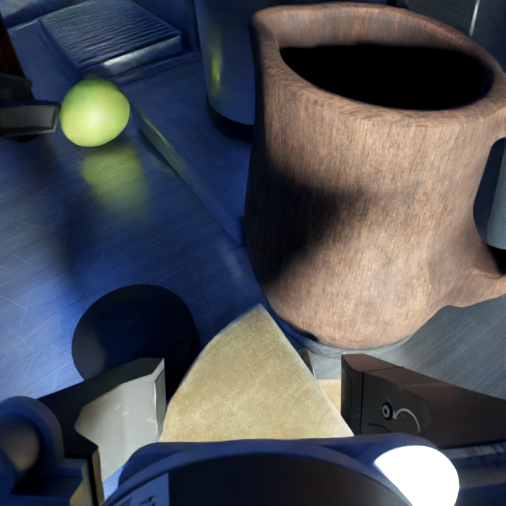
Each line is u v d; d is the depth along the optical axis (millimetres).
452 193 171
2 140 466
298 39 206
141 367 148
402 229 179
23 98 393
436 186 165
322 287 208
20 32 697
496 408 100
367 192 167
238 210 323
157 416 144
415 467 59
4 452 66
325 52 216
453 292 227
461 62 188
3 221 378
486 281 211
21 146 454
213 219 361
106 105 394
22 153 445
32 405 80
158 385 148
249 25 187
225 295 312
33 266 341
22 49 641
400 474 59
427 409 105
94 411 115
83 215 375
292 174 180
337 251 192
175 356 254
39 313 311
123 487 57
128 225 363
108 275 330
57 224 370
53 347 292
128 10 598
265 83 165
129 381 132
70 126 397
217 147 374
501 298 295
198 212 367
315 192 177
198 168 357
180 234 353
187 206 373
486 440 84
